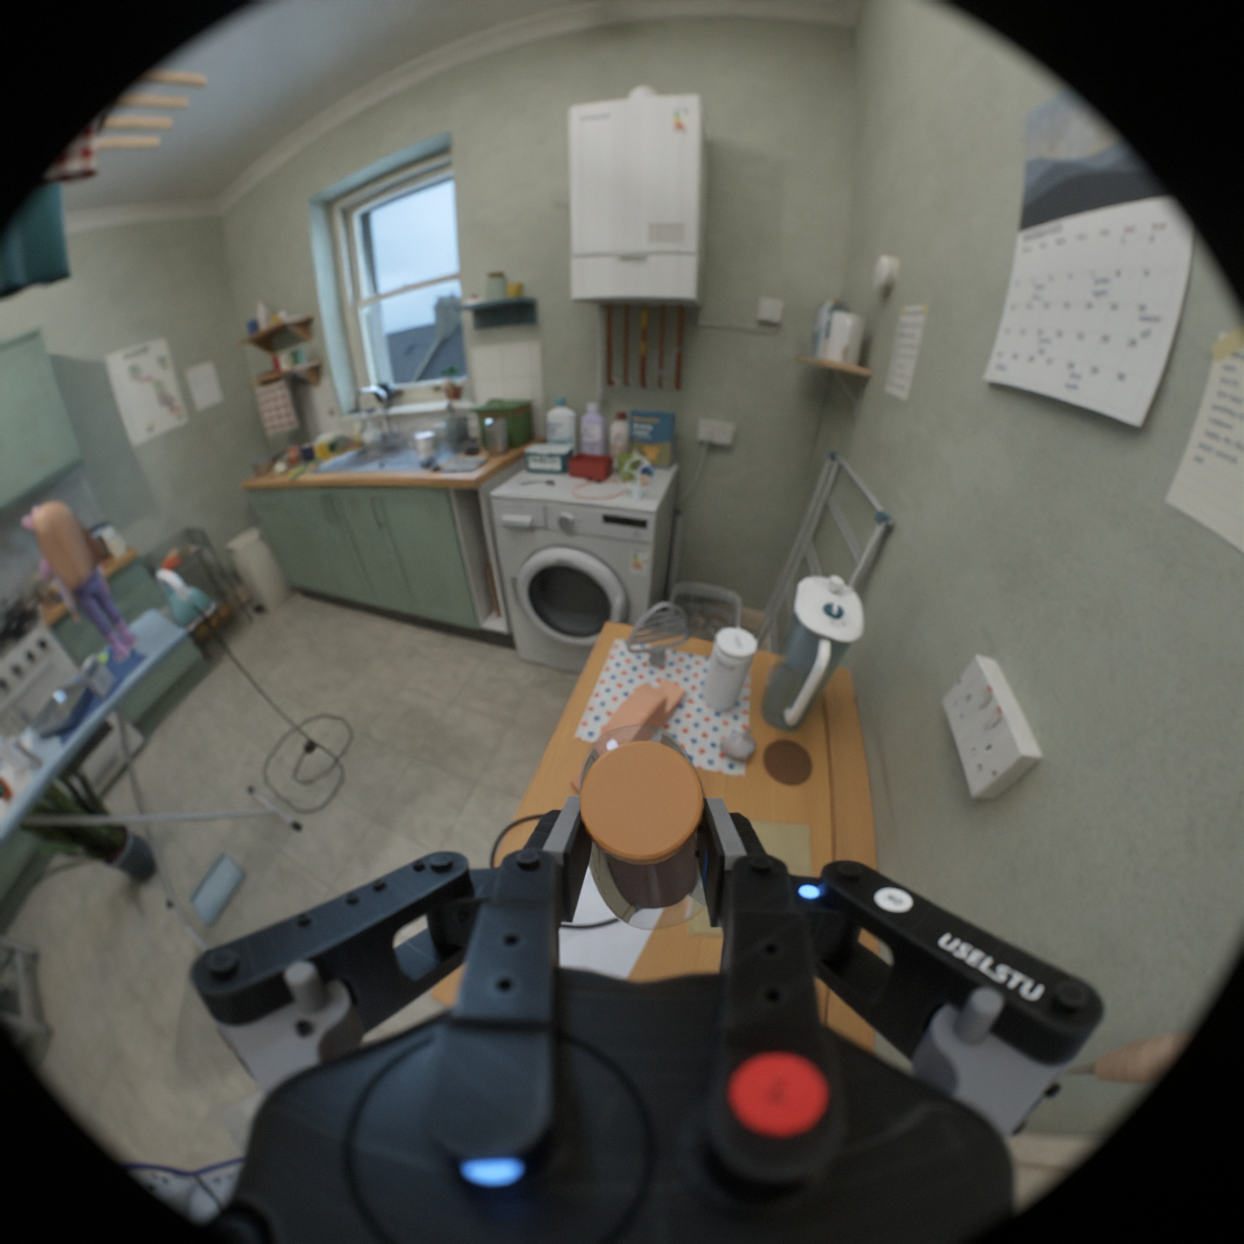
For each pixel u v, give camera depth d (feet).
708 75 1.741
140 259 2.456
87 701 1.594
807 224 2.774
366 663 6.062
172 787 3.812
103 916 2.023
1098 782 0.516
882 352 2.284
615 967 1.300
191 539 5.842
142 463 4.359
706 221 3.113
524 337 4.685
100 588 1.761
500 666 6.054
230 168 2.325
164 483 4.961
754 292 3.543
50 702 1.426
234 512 6.834
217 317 4.647
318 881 3.337
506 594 5.281
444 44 1.486
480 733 5.088
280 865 3.381
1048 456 0.809
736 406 4.559
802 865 1.586
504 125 2.577
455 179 3.186
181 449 5.109
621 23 1.336
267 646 6.353
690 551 6.189
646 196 2.533
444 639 6.535
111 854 2.318
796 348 3.822
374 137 2.656
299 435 6.859
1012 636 1.012
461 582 5.407
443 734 5.052
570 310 4.295
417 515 4.885
